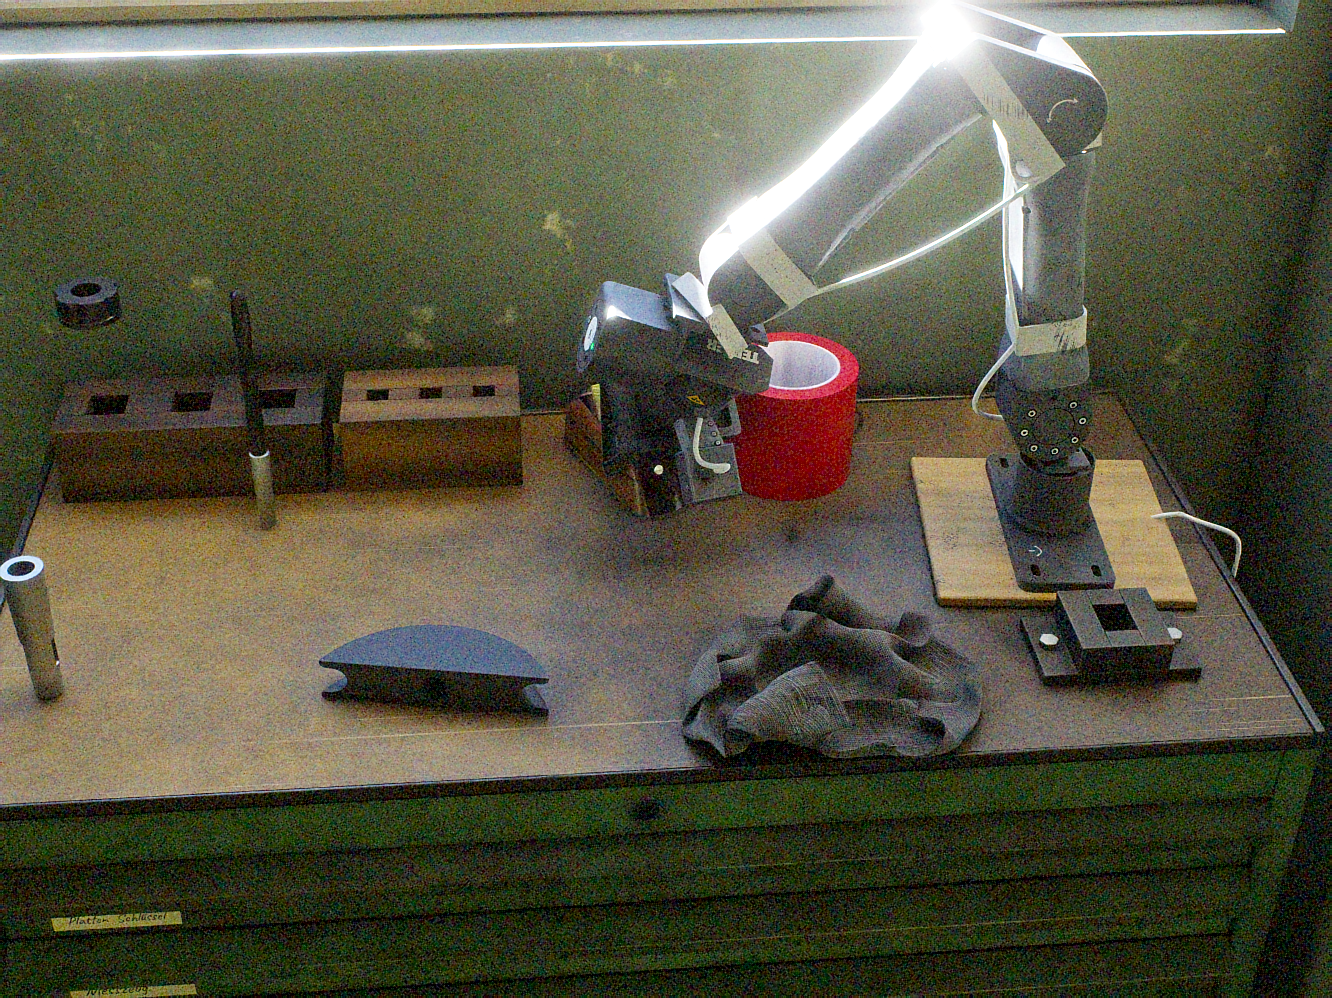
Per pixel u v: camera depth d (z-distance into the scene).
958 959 1.376
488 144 1.524
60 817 1.211
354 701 1.296
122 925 1.276
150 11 1.508
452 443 1.503
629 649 1.350
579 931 1.305
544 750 1.255
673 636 1.363
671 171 1.553
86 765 1.236
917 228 1.607
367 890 1.246
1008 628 1.377
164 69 1.461
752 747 1.261
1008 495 1.494
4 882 1.231
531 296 1.609
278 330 1.604
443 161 1.528
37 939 1.279
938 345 1.677
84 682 1.310
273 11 1.518
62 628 1.362
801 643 1.332
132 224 1.534
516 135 1.521
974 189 1.590
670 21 1.535
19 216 1.520
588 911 1.310
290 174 1.522
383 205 1.546
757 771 1.247
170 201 1.526
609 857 1.264
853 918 1.321
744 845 1.273
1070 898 1.336
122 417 1.483
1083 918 1.332
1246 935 1.393
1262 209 1.628
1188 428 1.757
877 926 1.319
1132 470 1.547
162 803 1.213
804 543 1.467
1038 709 1.298
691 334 1.328
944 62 1.210
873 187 1.259
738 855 1.270
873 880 1.323
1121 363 1.708
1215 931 1.391
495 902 1.299
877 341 1.669
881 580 1.426
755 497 1.522
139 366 1.611
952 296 1.649
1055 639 1.340
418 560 1.440
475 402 1.510
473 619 1.378
